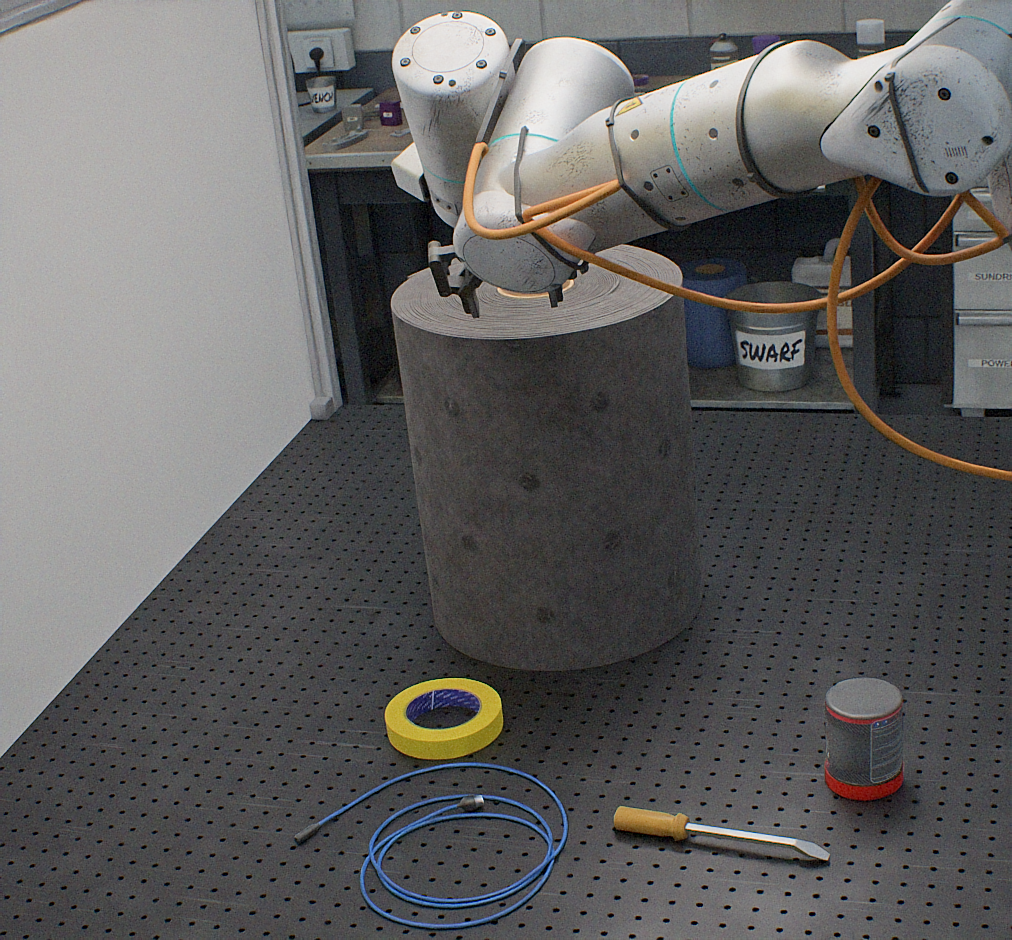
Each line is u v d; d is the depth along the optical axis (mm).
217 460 2343
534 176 1327
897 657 1860
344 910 1560
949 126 1088
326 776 1762
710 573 2076
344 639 2018
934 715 1750
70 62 1941
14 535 1869
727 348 4441
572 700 1850
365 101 4752
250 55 2394
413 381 1849
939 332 4710
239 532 2307
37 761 1835
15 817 1741
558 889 1559
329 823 1687
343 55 4744
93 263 2012
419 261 4924
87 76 1978
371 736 1823
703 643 1930
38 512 1915
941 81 1075
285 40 2434
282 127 2480
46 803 1760
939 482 2235
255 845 1664
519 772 1730
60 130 1928
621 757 1743
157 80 2141
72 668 1992
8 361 1847
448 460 1846
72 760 1831
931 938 1441
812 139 1164
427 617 2047
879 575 2028
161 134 2158
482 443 1808
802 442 2391
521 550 1849
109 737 1867
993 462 2273
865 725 1597
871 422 1309
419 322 1814
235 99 2355
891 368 4693
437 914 1543
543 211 1305
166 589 2176
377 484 2403
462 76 1401
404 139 4202
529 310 1815
